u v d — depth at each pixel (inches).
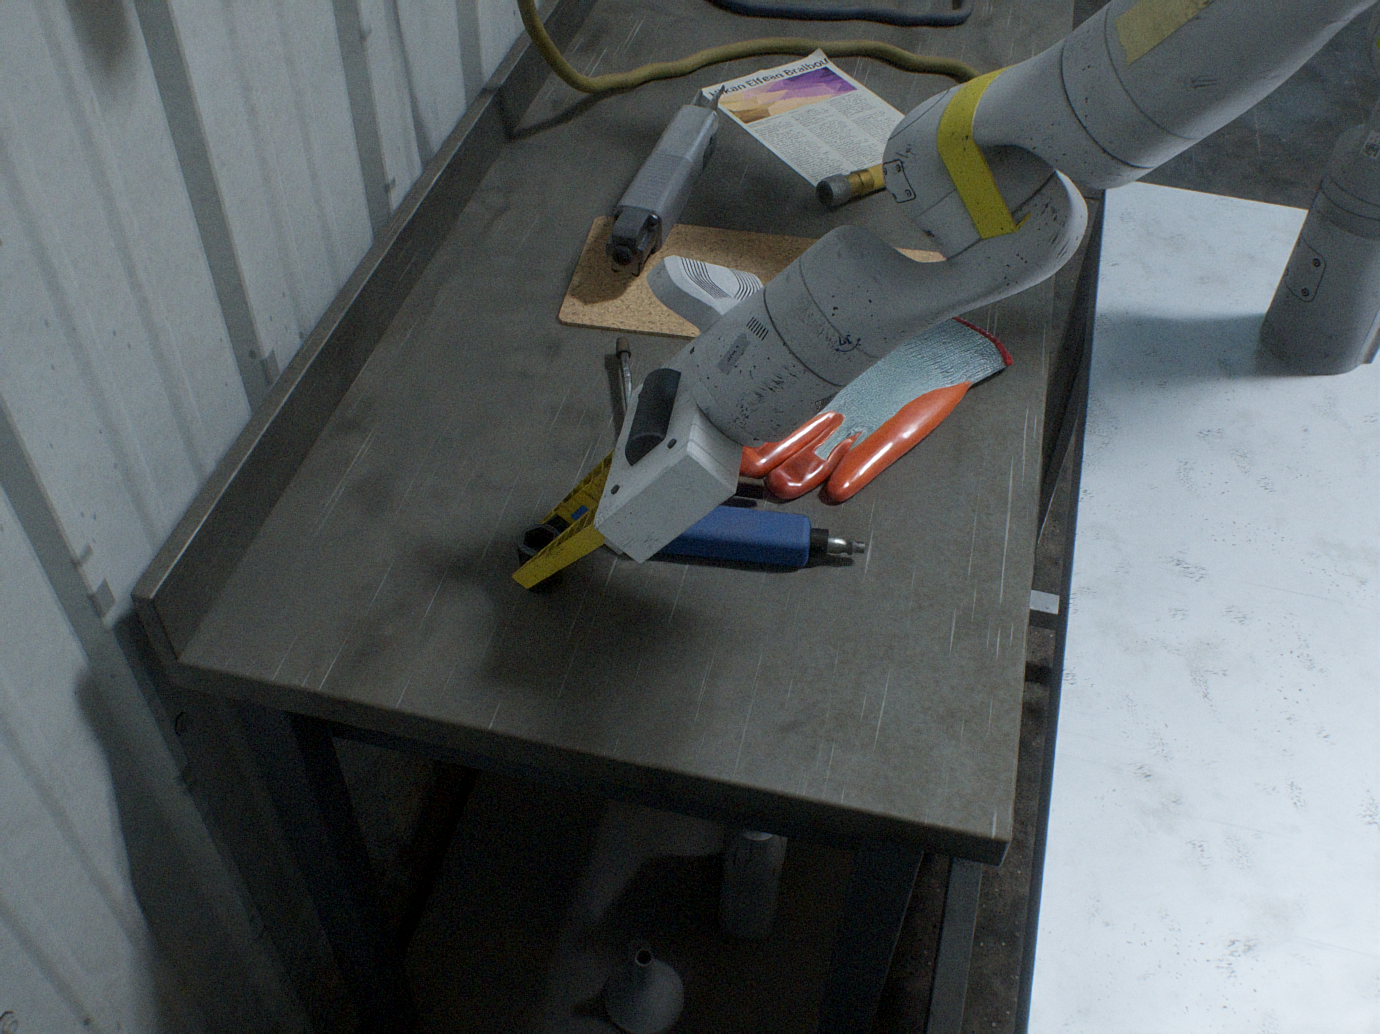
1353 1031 29.63
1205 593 38.65
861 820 29.46
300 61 36.85
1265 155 114.45
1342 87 123.31
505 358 39.66
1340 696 36.14
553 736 30.39
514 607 33.01
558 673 31.63
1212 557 39.65
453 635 32.36
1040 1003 30.01
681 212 45.19
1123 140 21.66
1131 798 33.81
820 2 56.46
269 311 38.14
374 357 39.59
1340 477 42.15
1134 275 49.49
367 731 37.70
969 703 31.24
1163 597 38.52
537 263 43.01
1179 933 31.25
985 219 24.40
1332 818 33.47
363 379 38.89
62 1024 34.01
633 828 58.02
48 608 30.33
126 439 31.94
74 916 33.70
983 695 31.40
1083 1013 29.86
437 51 46.61
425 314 41.07
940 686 31.56
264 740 35.85
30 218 27.09
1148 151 21.78
